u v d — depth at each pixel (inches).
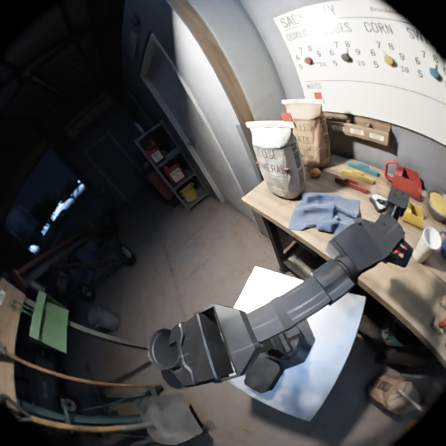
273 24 14.61
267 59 23.01
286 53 19.62
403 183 15.46
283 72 24.45
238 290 58.61
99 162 148.84
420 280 9.52
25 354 60.29
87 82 96.43
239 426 25.24
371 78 11.21
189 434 18.46
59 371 58.70
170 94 46.75
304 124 23.40
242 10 13.82
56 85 61.81
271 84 26.78
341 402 19.21
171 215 114.86
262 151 23.12
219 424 27.26
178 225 102.78
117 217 173.20
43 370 9.89
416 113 8.24
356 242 6.46
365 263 5.78
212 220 90.99
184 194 102.75
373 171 21.36
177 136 71.78
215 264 71.07
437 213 9.68
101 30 24.91
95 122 127.78
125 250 99.39
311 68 18.59
